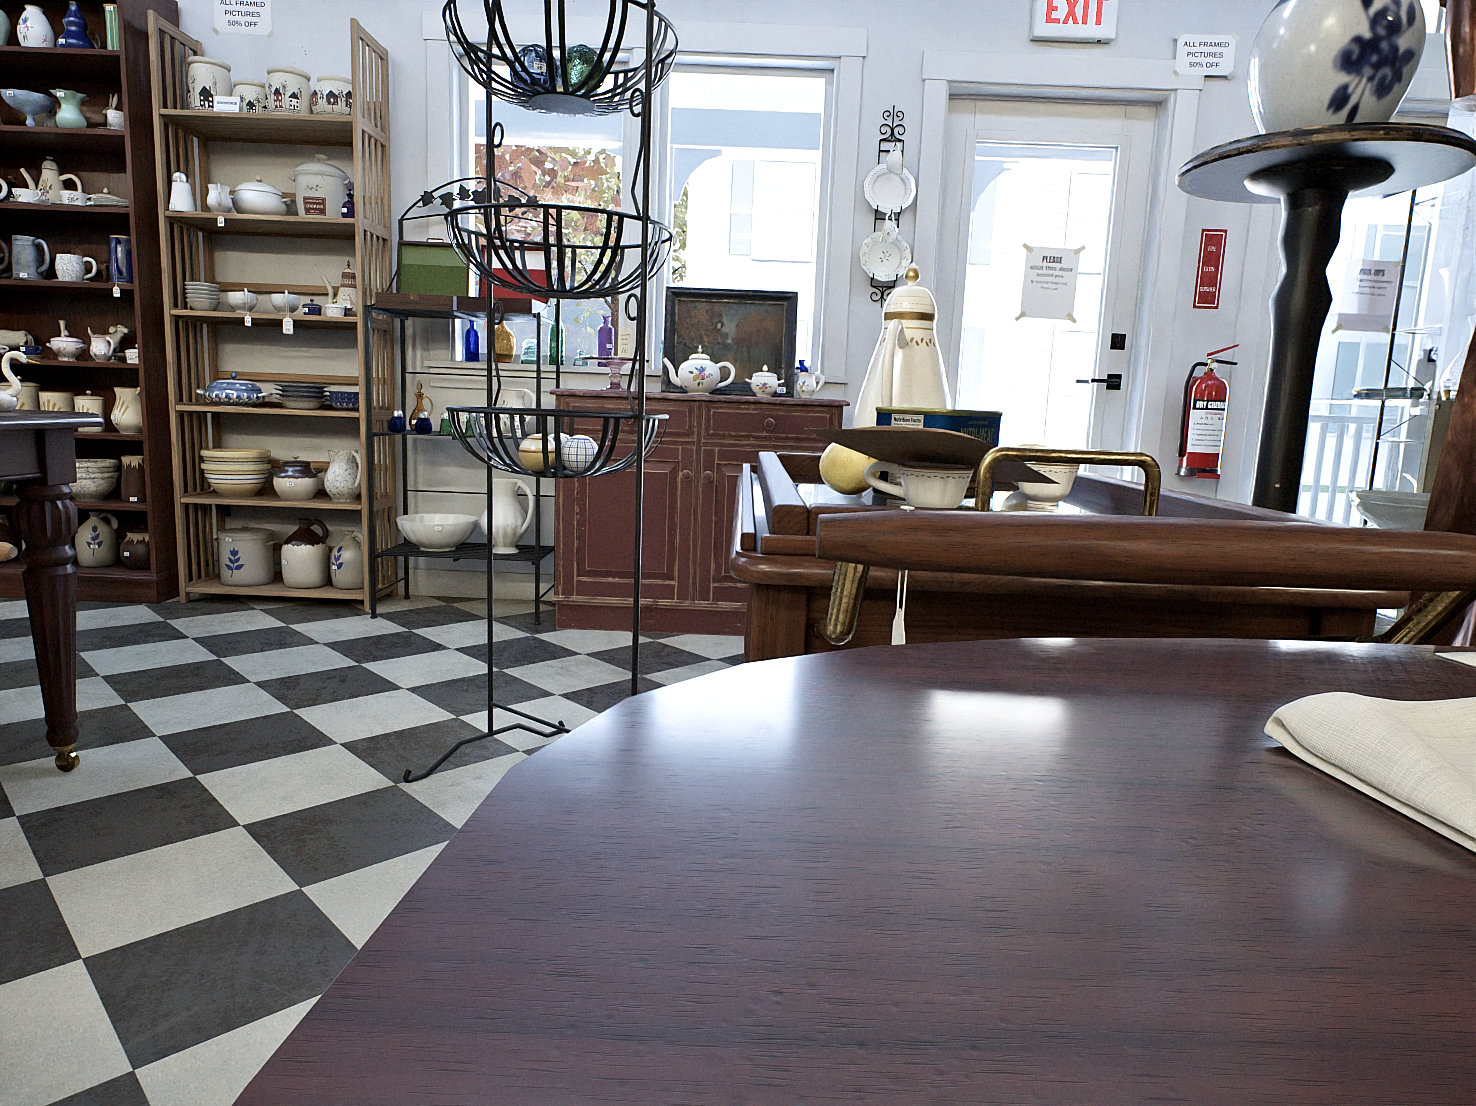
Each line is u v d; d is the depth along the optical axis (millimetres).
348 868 1630
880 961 159
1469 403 781
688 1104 125
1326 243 1063
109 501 3537
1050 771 249
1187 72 3474
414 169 3576
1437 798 221
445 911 169
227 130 3427
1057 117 3622
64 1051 1161
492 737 2278
